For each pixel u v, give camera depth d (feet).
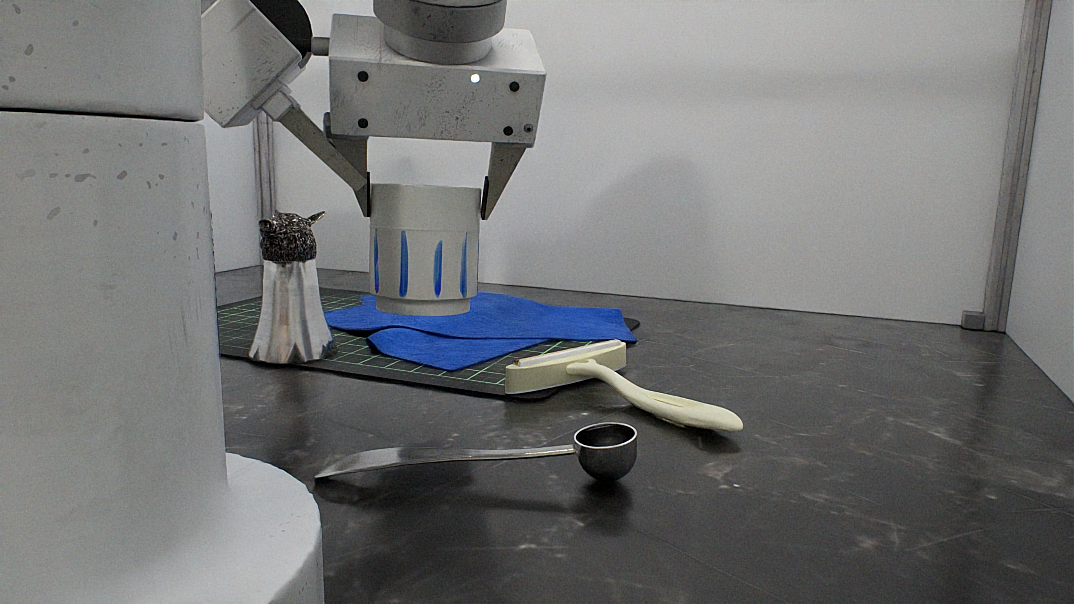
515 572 1.048
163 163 0.486
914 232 2.718
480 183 3.322
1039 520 1.235
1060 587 1.040
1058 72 2.255
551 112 3.146
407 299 1.691
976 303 2.683
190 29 0.511
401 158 3.447
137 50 0.458
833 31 2.705
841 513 1.245
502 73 1.448
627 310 2.854
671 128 2.975
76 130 0.432
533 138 1.558
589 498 1.280
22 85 0.409
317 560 0.594
